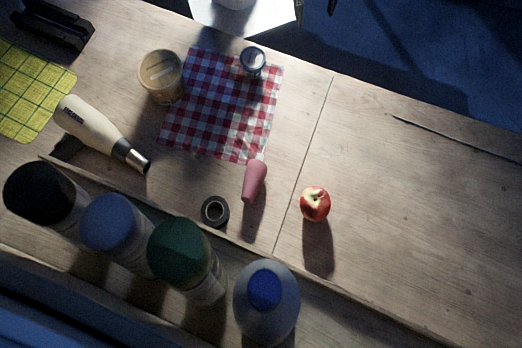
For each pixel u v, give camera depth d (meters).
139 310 0.536
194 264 0.401
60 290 0.348
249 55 1.005
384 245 0.860
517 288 0.824
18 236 0.660
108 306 0.356
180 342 0.348
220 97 1.012
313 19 2.264
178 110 1.000
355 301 0.604
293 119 0.984
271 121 0.982
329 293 0.614
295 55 2.173
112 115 0.999
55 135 0.980
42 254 0.648
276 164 0.938
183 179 0.929
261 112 0.993
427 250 0.855
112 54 1.070
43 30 1.056
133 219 0.461
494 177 0.915
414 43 2.182
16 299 0.358
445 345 0.582
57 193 0.477
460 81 2.081
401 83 2.087
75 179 0.696
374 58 2.152
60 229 0.521
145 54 0.971
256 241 0.869
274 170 0.933
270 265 0.444
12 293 0.383
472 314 0.806
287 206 0.898
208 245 0.441
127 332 0.334
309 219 0.846
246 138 0.966
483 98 2.039
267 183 0.920
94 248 0.448
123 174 0.937
